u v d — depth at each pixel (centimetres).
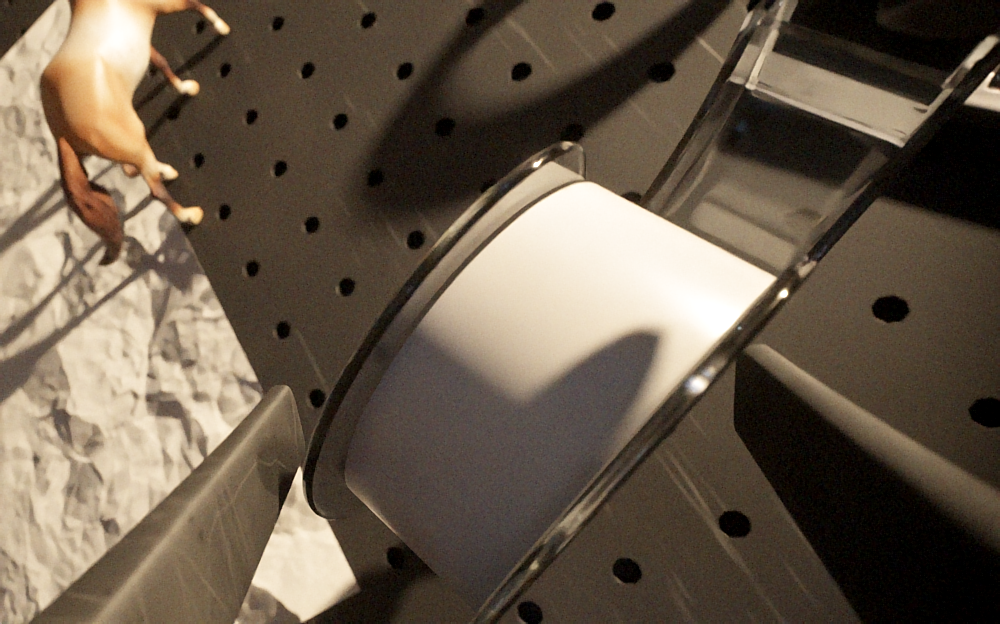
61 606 5.5
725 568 27.6
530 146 34.8
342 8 42.3
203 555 6.8
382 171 38.9
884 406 26.2
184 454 41.8
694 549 28.3
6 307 52.7
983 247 25.6
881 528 5.2
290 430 9.8
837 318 27.4
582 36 34.6
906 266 26.6
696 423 29.1
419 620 33.1
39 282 51.3
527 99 35.4
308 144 41.6
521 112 35.4
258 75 44.6
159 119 48.4
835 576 6.1
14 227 54.0
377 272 37.7
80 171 36.5
